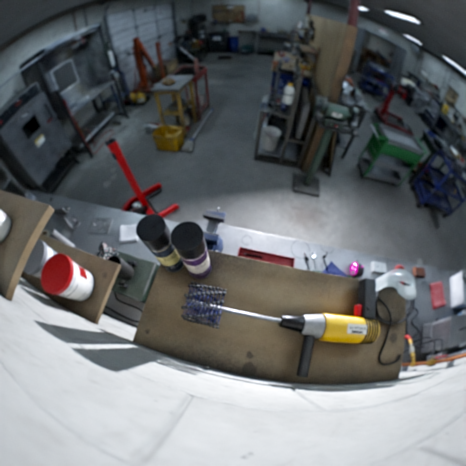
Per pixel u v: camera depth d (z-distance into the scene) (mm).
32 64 1279
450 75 2110
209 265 526
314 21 2317
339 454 68
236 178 2520
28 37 952
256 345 465
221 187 2446
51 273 426
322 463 60
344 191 2422
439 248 1942
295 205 2303
